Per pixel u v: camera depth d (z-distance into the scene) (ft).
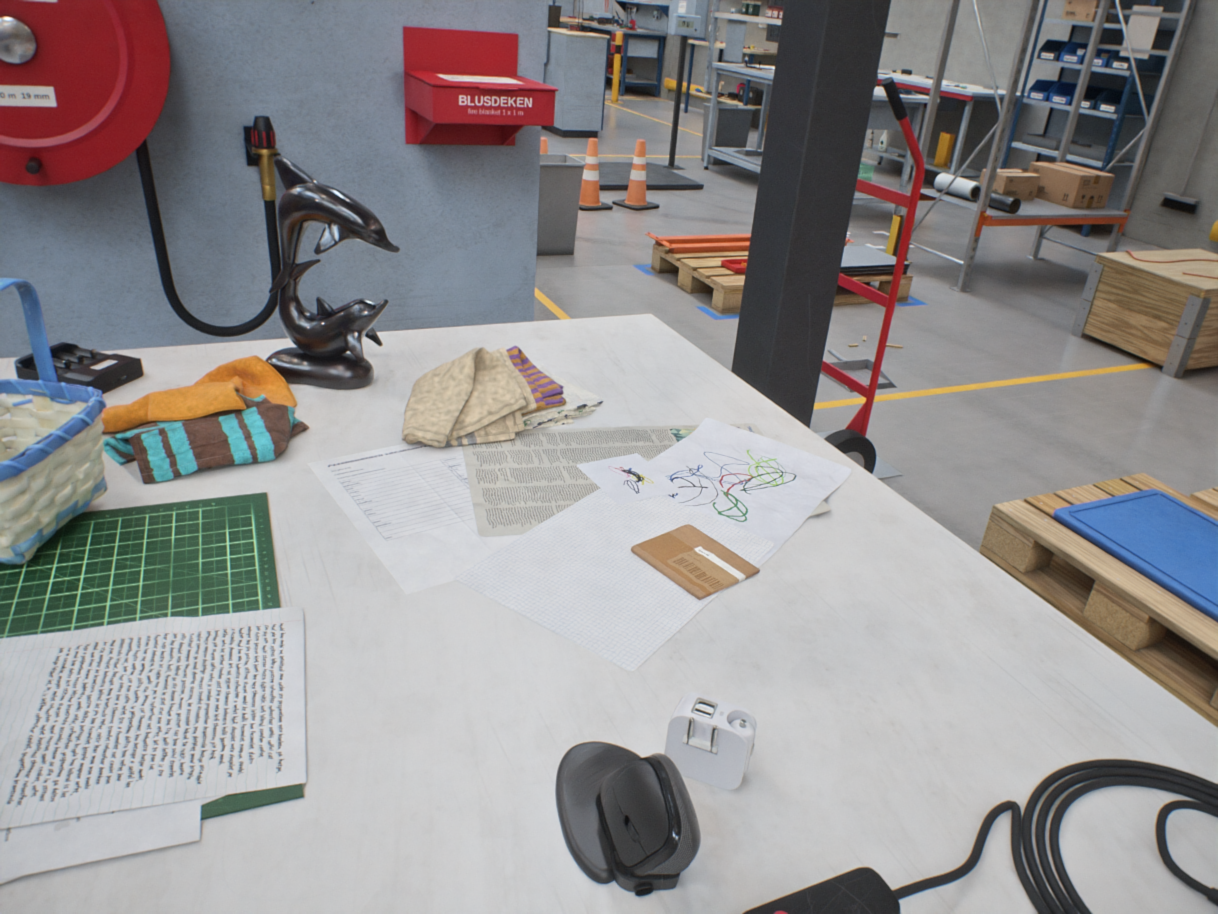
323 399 4.076
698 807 2.201
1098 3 22.336
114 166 7.432
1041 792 2.308
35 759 2.136
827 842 2.139
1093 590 6.967
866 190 9.120
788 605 2.976
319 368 4.157
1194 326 13.648
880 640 2.850
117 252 7.723
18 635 2.520
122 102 6.592
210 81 7.452
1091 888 2.081
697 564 3.118
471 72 8.272
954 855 2.135
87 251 7.624
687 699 2.262
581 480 3.606
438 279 9.028
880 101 21.037
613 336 5.135
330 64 7.770
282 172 3.849
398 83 8.066
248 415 3.566
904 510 3.614
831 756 2.388
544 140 20.118
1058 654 2.861
